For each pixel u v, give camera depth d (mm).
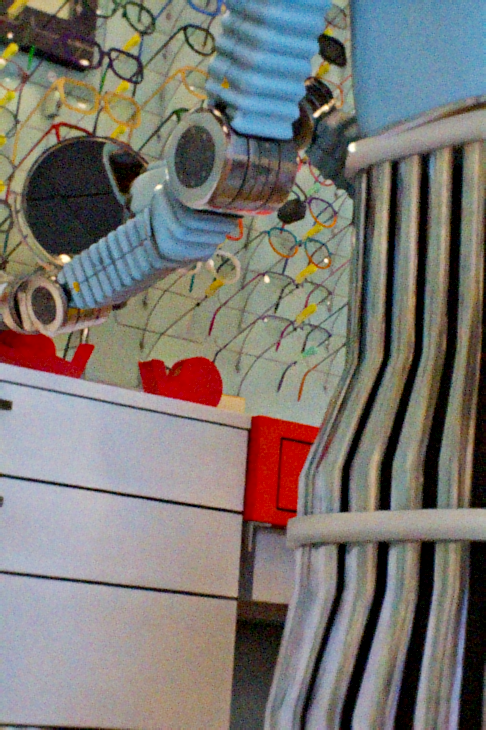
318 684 1211
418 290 1307
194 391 1872
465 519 1178
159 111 2375
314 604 1264
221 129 1387
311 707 1204
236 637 2402
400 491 1224
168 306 2340
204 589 1786
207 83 1418
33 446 1666
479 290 1258
